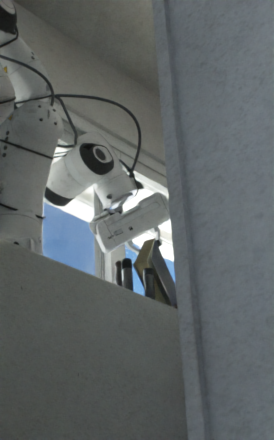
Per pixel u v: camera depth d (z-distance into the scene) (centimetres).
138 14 210.6
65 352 115.4
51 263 121.1
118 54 223.9
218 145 65.3
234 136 64.3
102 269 194.4
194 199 65.1
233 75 67.2
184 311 60.1
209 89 68.9
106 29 215.0
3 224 134.6
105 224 175.1
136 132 223.1
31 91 166.8
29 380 107.9
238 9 70.0
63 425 109.2
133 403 122.0
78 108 206.3
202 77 70.2
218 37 70.6
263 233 58.2
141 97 233.3
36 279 117.1
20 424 103.6
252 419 52.8
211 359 57.4
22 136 140.7
